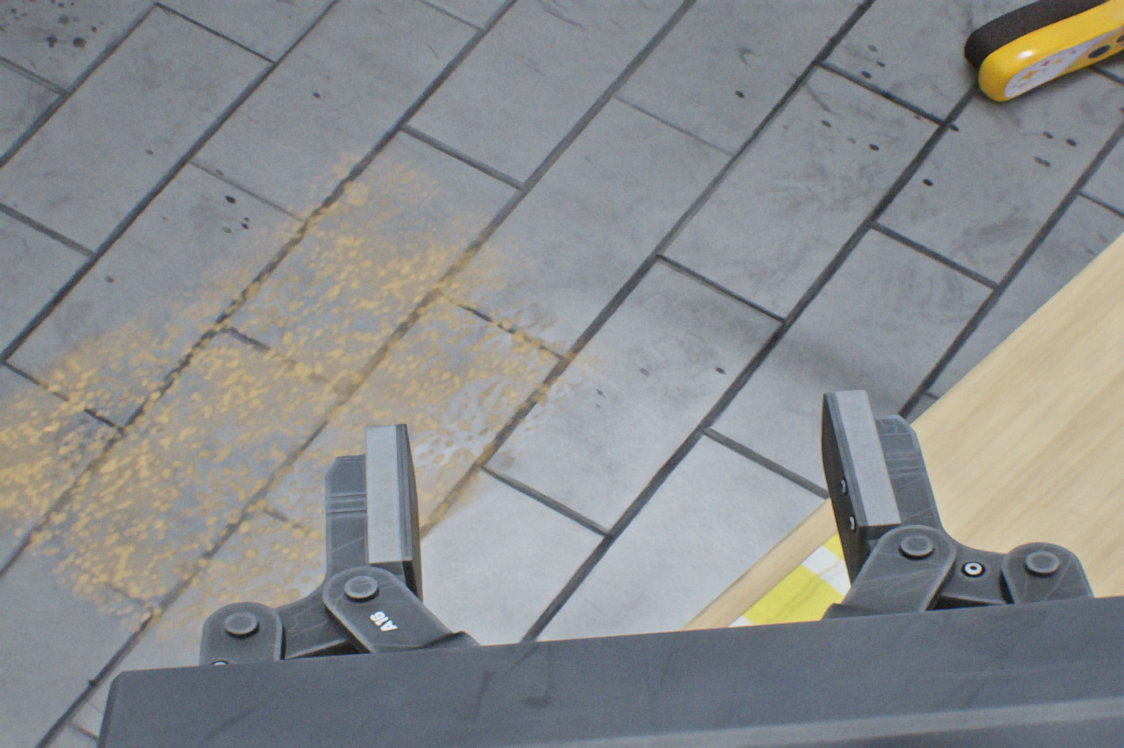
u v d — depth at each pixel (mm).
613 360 1607
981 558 387
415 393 1598
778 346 1610
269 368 1604
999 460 755
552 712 257
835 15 1696
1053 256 1634
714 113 1669
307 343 1610
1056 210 1646
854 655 264
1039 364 766
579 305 1620
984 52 1631
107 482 1576
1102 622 267
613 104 1671
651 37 1690
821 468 1582
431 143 1661
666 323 1616
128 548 1560
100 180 1651
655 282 1626
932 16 1696
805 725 252
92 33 1689
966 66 1683
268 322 1615
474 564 1559
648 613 1548
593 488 1576
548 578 1555
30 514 1569
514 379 1602
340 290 1623
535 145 1660
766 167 1655
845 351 1610
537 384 1601
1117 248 780
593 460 1583
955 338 1613
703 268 1630
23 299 1620
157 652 1538
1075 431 759
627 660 267
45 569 1556
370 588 380
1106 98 1675
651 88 1676
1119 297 774
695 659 266
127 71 1679
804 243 1636
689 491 1576
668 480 1579
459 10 1696
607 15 1695
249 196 1647
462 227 1639
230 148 1659
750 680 261
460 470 1580
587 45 1687
